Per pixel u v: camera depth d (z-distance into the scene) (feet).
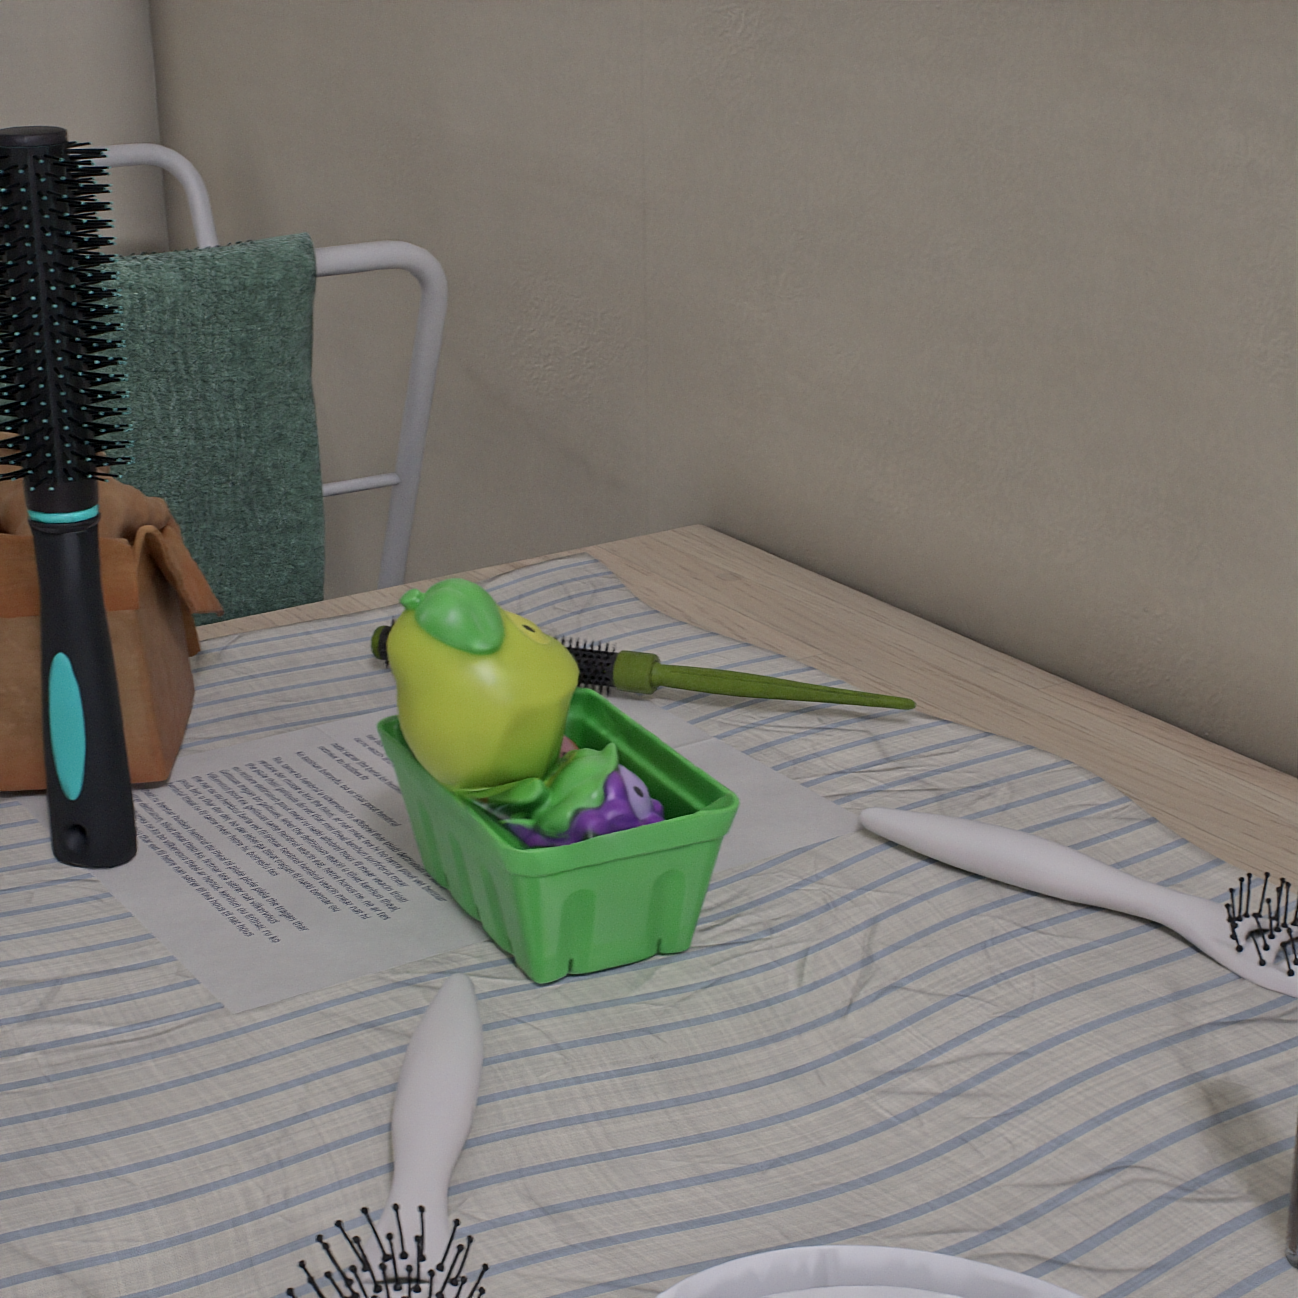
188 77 5.112
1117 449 2.900
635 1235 1.883
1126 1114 2.043
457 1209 1.921
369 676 3.075
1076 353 2.928
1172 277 2.765
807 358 3.408
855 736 2.854
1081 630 3.022
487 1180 1.960
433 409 4.444
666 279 3.681
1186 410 2.788
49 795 2.529
